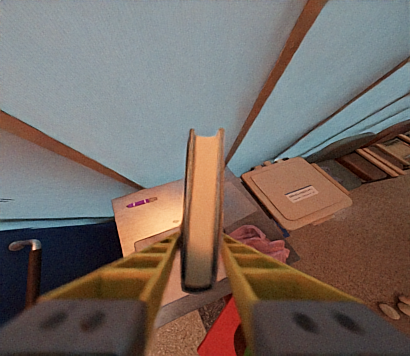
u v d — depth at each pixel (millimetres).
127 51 182
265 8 187
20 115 212
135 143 367
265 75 295
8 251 457
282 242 494
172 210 566
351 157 1325
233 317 449
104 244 877
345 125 903
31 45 150
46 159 315
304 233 1367
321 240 1335
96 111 246
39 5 130
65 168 369
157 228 529
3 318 382
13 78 170
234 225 537
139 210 566
